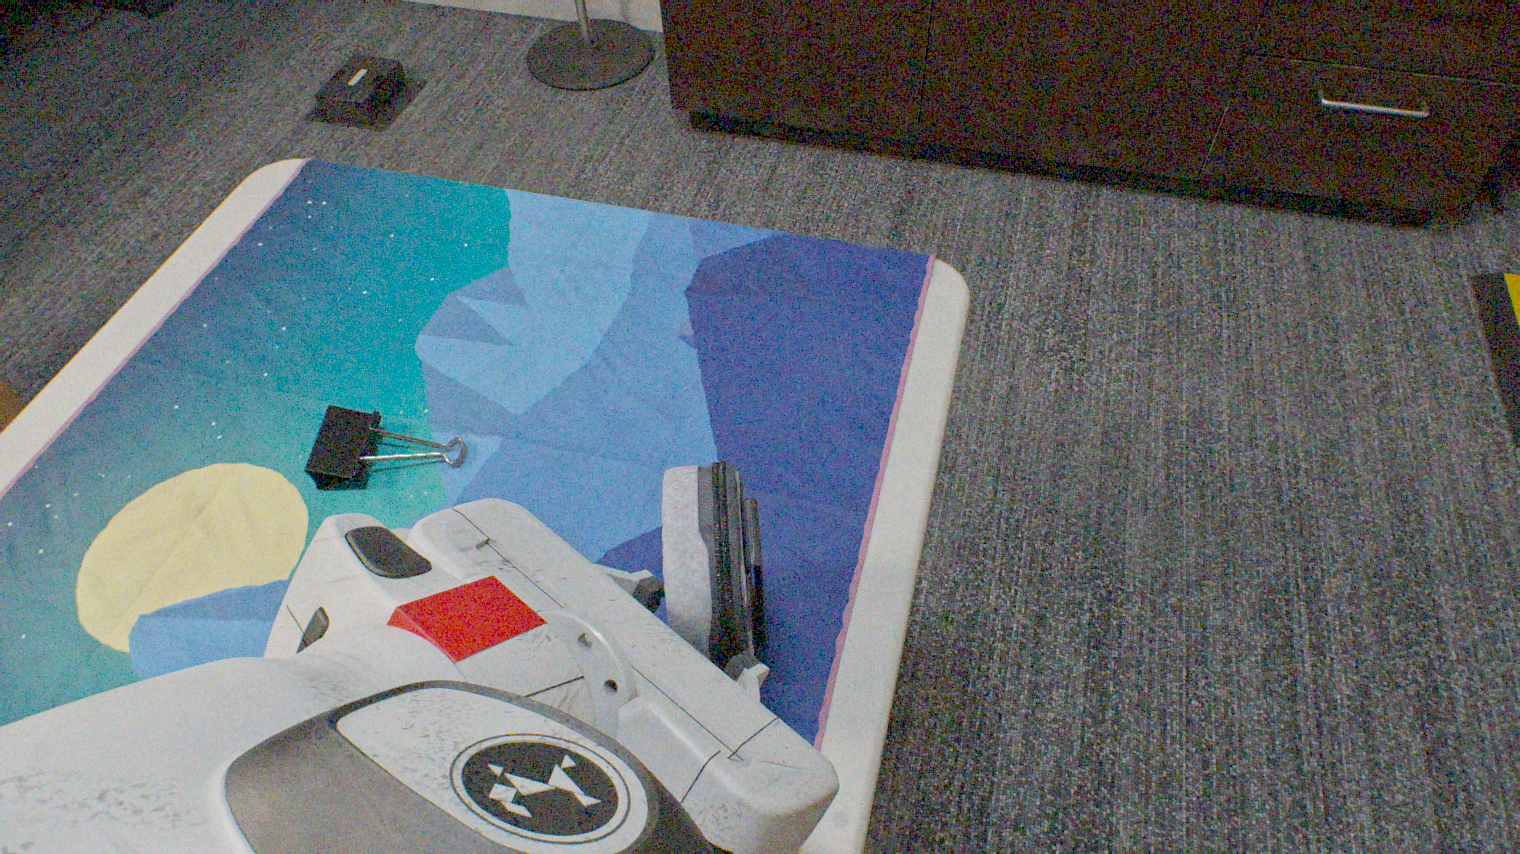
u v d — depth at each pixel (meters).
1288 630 1.321
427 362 0.667
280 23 2.395
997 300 1.731
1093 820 1.172
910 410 0.632
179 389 0.657
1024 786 1.199
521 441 0.622
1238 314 1.696
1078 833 1.163
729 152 2.023
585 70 2.196
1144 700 1.264
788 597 0.548
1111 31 1.639
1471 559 1.382
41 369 1.681
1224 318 1.690
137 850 0.179
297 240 0.751
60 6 2.473
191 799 0.192
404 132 2.095
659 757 0.332
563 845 0.182
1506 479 1.466
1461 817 1.164
